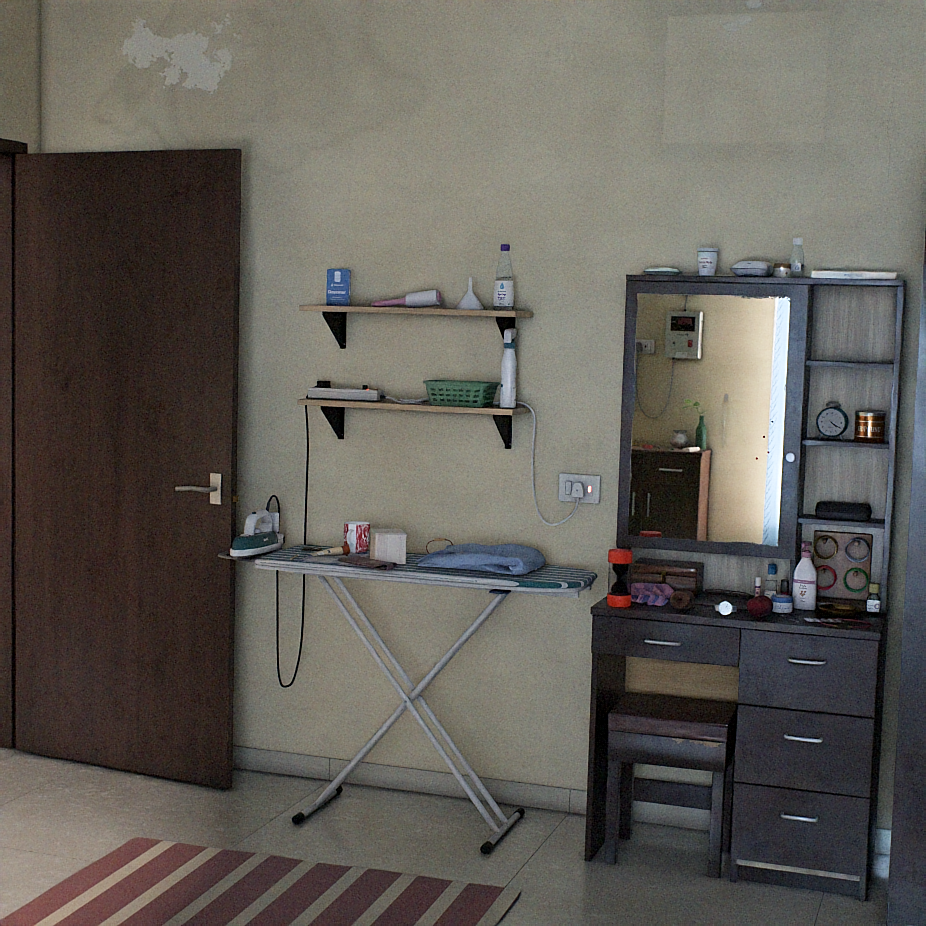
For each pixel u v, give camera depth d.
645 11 4.677
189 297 4.990
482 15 4.841
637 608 4.421
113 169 5.083
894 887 4.061
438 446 5.006
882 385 4.516
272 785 5.153
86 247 5.155
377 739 4.817
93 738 5.298
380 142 4.984
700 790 4.709
